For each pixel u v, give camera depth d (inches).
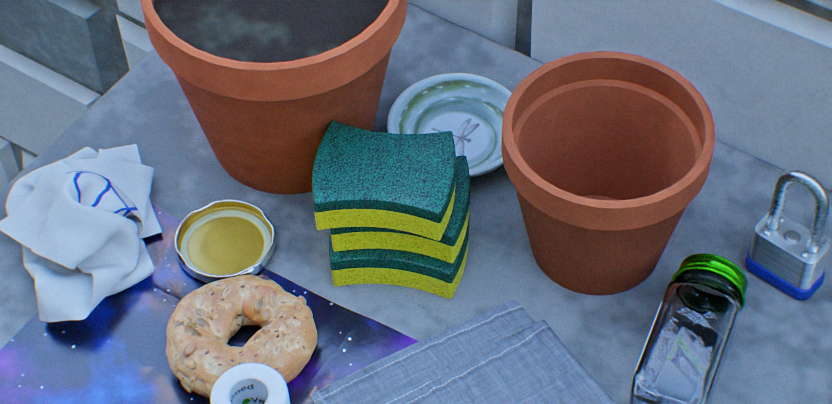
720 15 43.07
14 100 69.62
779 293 42.33
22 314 42.33
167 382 40.86
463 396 40.23
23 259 43.28
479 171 43.91
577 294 42.41
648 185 43.12
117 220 41.87
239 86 39.97
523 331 41.46
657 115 41.89
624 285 42.10
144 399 40.54
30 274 42.65
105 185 42.63
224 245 43.53
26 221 43.13
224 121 42.05
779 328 41.64
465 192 41.86
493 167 44.02
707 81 44.89
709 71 44.61
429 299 42.39
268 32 41.61
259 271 43.02
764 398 40.34
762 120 44.72
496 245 43.47
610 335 41.58
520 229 43.80
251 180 44.45
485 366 40.79
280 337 40.20
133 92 47.22
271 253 43.10
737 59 43.74
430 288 42.35
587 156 43.38
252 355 39.92
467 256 43.25
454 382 40.49
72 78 66.49
